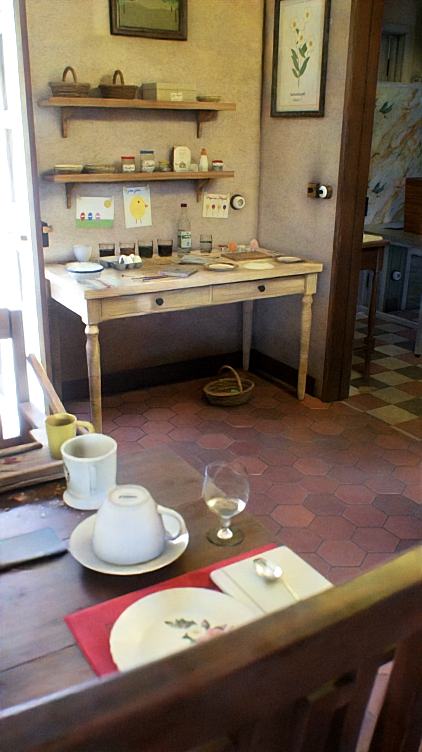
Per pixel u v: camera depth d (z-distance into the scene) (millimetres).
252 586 997
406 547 2407
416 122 4842
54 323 3391
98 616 942
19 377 1646
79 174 3310
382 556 2355
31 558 1060
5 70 2616
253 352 4179
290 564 1049
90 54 3162
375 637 534
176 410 3545
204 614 941
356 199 3321
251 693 470
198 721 452
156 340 3824
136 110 3359
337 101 3209
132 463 1379
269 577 1013
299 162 3521
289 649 472
